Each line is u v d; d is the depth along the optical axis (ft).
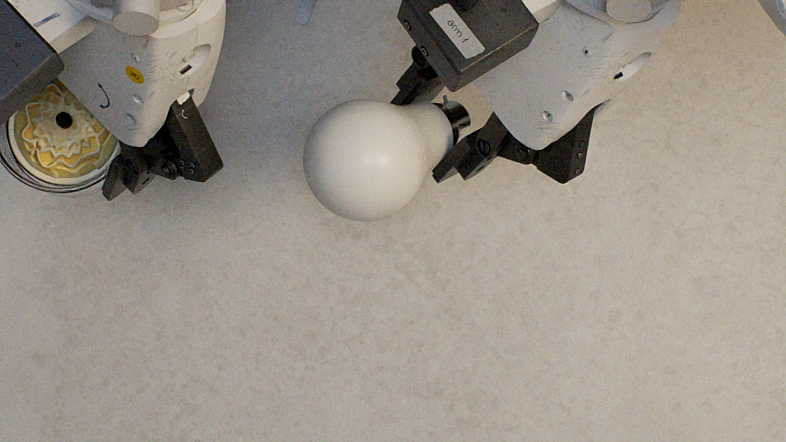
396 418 3.200
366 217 2.570
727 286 3.222
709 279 3.223
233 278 3.223
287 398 3.204
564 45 2.340
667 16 2.326
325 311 3.218
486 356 3.210
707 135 3.247
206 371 3.208
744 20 3.266
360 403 3.203
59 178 2.733
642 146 3.245
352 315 3.217
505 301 3.219
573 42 2.326
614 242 3.229
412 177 2.549
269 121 3.249
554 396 3.204
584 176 3.240
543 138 2.471
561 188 3.238
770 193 3.237
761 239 3.230
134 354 3.211
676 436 3.198
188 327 3.215
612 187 3.238
